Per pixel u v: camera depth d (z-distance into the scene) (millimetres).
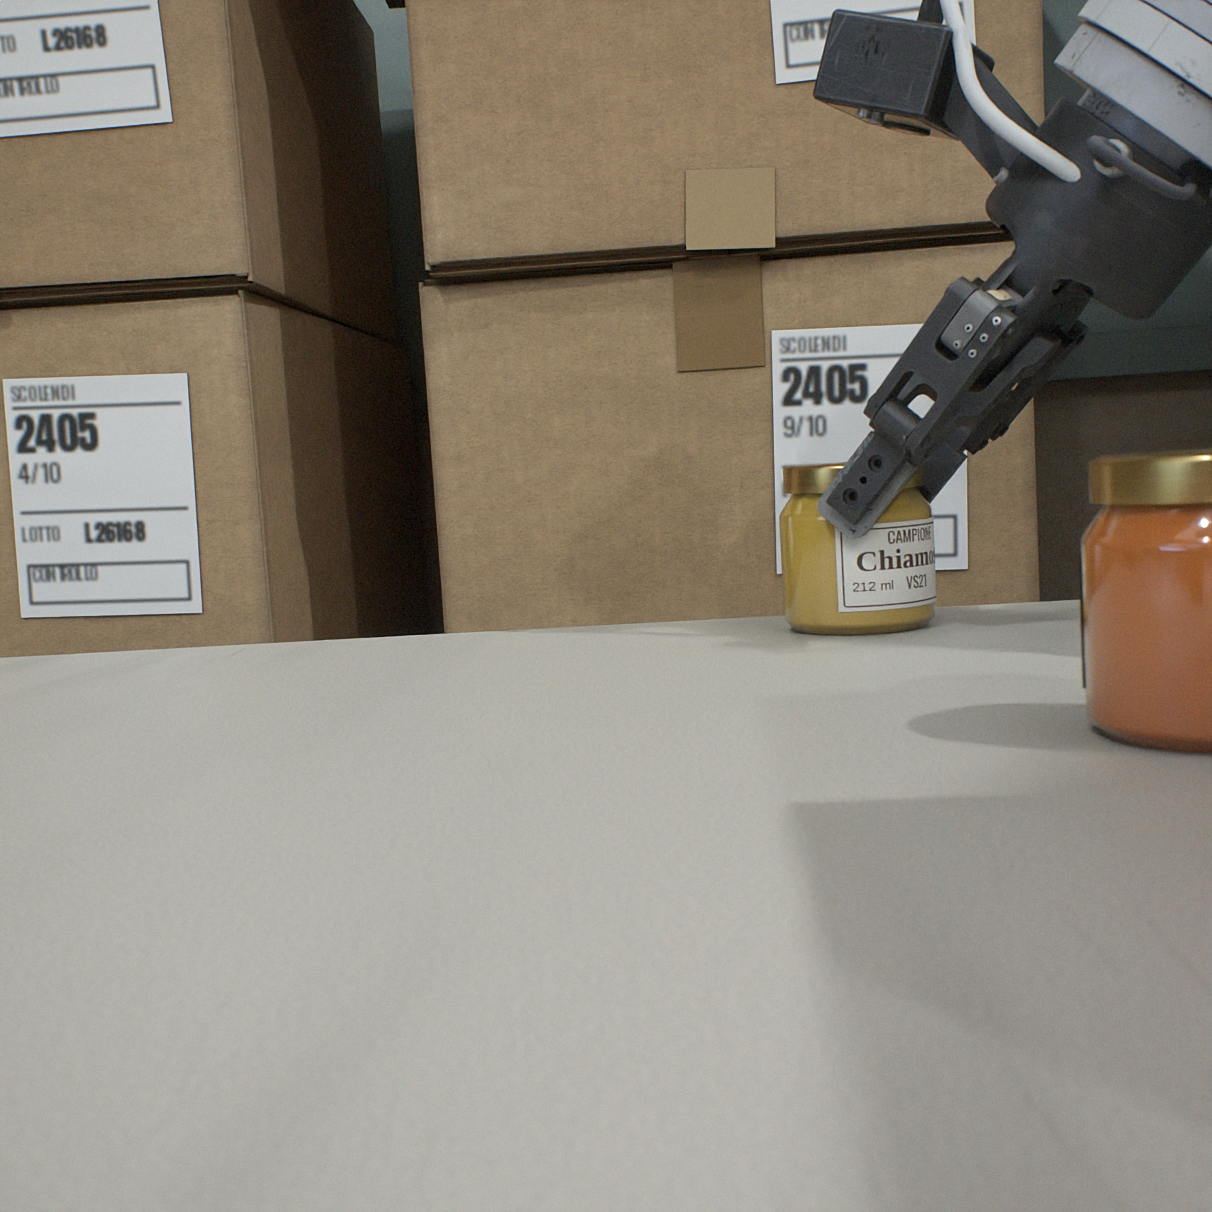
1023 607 624
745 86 766
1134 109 472
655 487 804
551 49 770
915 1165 148
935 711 396
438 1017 196
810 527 565
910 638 547
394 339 1221
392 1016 198
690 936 222
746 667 498
